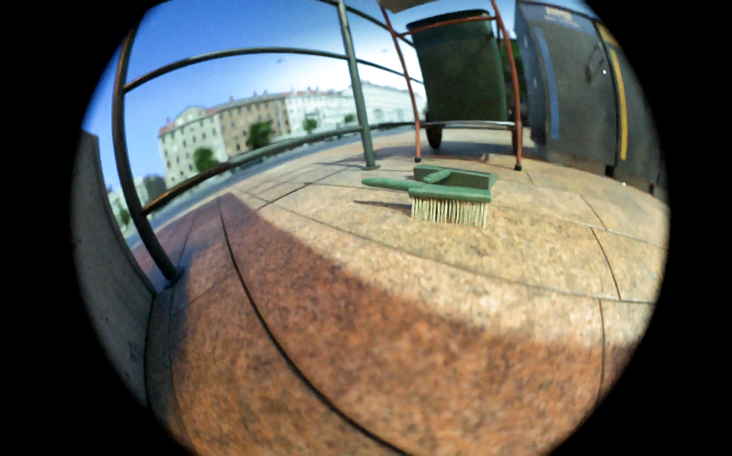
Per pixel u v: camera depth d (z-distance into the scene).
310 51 0.429
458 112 0.629
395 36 0.488
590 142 0.308
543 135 0.550
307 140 0.533
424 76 0.627
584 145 0.346
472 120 0.609
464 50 0.443
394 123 0.908
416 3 0.345
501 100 0.478
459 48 0.449
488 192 0.257
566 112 0.359
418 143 0.762
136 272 0.125
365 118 0.711
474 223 0.274
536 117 0.620
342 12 0.435
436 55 0.529
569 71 0.219
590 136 0.295
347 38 0.517
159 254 0.203
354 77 0.616
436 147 1.084
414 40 0.535
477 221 0.272
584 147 0.350
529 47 0.351
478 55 0.421
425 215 0.327
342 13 0.439
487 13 0.263
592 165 0.359
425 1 0.322
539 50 0.280
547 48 0.237
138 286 0.112
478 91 0.520
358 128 0.702
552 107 0.408
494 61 0.396
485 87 0.490
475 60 0.444
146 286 0.146
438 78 0.593
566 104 0.337
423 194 0.314
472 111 0.587
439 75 0.582
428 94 0.669
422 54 0.561
